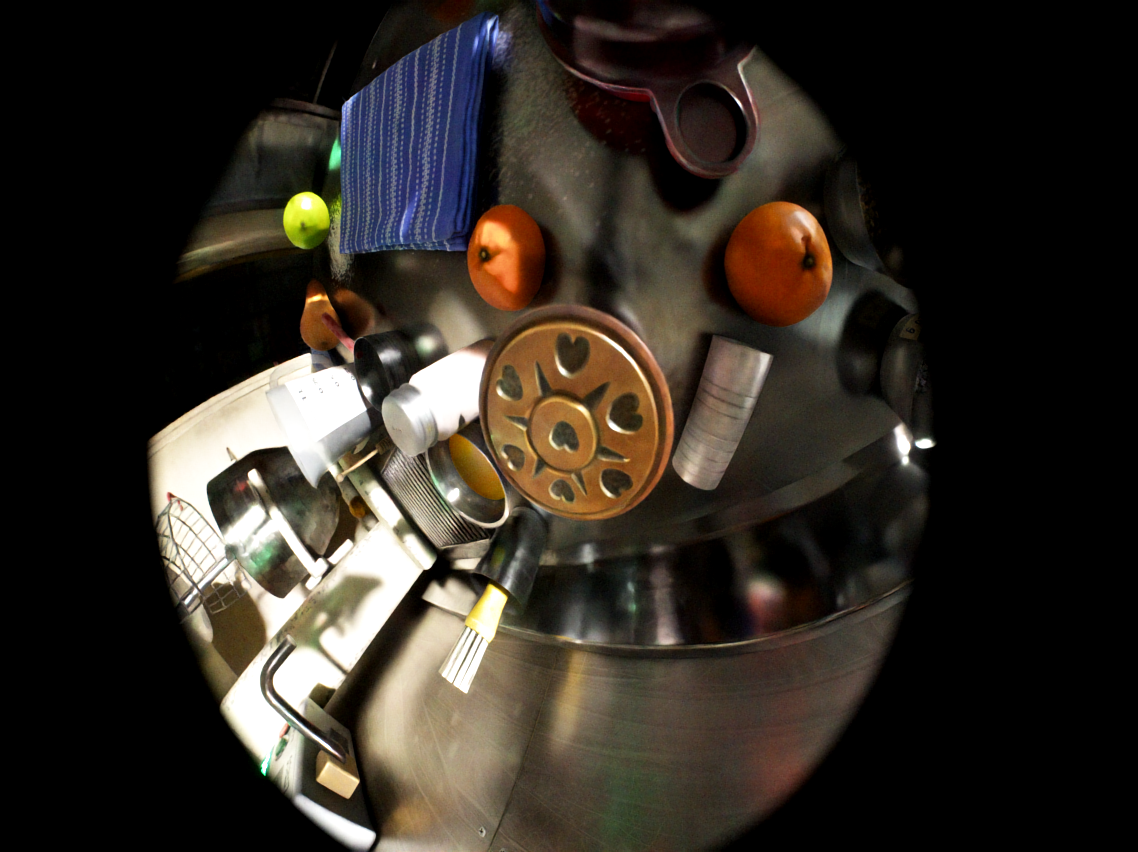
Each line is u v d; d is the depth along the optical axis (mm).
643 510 203
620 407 89
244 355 1282
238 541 215
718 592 132
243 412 532
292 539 282
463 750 151
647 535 211
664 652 131
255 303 1236
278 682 190
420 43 75
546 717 151
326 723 177
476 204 137
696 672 115
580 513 125
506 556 214
